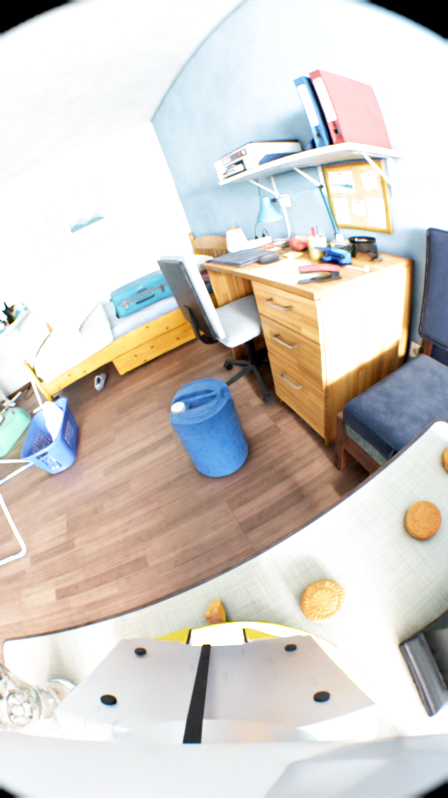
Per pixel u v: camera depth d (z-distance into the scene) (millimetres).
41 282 2468
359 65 258
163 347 2279
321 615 192
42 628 820
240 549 974
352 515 267
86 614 871
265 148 833
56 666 192
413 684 108
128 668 77
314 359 927
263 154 851
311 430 1299
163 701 56
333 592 204
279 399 1525
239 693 62
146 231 2662
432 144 369
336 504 284
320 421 1116
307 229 1277
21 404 2707
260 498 1117
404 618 165
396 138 468
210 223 2303
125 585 958
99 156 1885
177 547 1047
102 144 1798
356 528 255
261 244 1466
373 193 756
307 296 756
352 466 1085
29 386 2960
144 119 1688
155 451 1504
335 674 65
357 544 242
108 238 2523
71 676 183
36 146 1236
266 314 1092
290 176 1091
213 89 893
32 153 1321
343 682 58
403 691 107
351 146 472
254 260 1136
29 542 1227
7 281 2253
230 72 680
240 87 760
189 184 2142
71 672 187
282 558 258
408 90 236
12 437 2077
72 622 844
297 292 791
